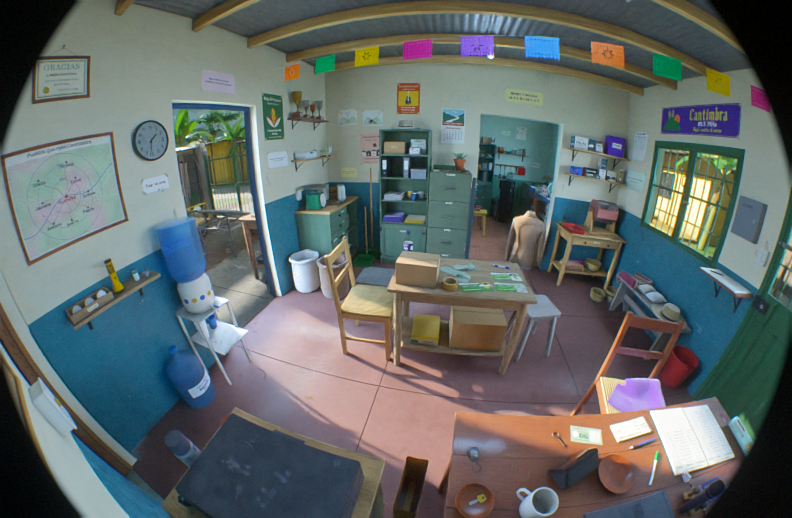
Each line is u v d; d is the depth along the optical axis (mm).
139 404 1042
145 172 1107
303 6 1267
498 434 685
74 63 453
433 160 3194
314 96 2874
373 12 1370
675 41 783
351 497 460
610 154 2446
